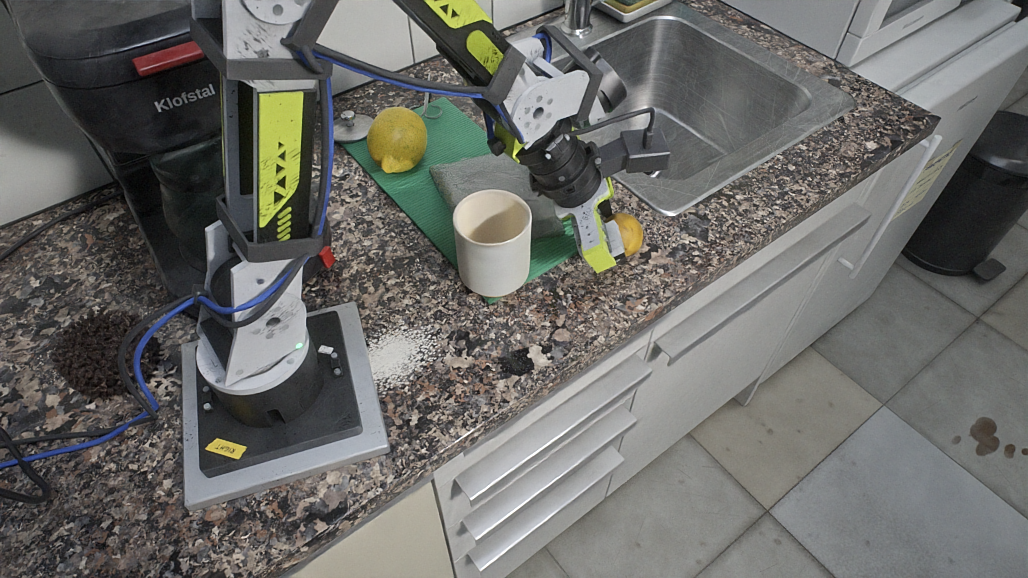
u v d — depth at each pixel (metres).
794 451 1.562
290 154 0.434
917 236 1.895
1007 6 1.222
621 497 1.491
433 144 0.895
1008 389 1.670
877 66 1.096
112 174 0.847
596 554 1.412
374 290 0.739
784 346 1.511
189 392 0.638
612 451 1.103
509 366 0.675
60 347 0.636
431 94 0.976
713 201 0.831
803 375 1.696
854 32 1.032
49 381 0.663
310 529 0.570
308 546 0.571
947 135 1.211
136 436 0.625
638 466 1.339
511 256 0.667
